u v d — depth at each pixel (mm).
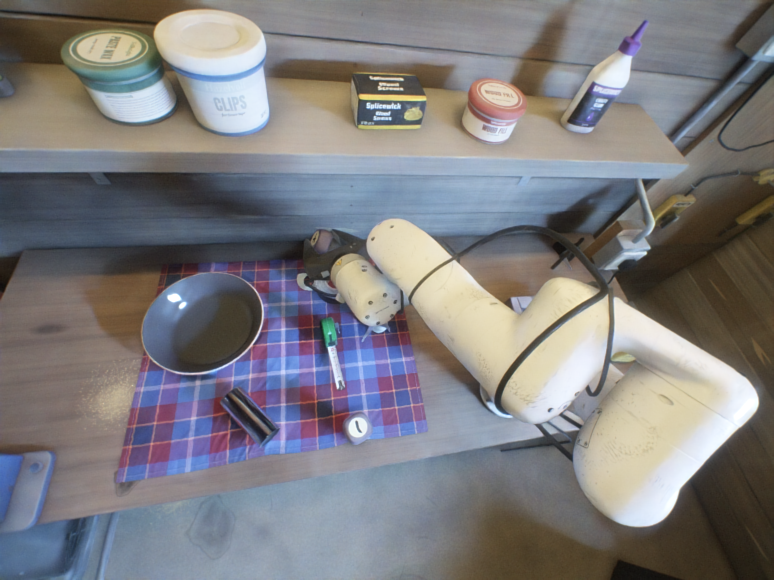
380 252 434
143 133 448
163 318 747
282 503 1355
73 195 701
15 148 403
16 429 631
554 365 276
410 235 421
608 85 542
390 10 502
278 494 1368
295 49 529
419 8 506
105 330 747
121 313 771
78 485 605
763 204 1124
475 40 559
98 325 750
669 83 690
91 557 1183
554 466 1594
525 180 875
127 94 415
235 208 810
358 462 697
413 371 812
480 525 1426
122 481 618
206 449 665
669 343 258
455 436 754
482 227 1044
